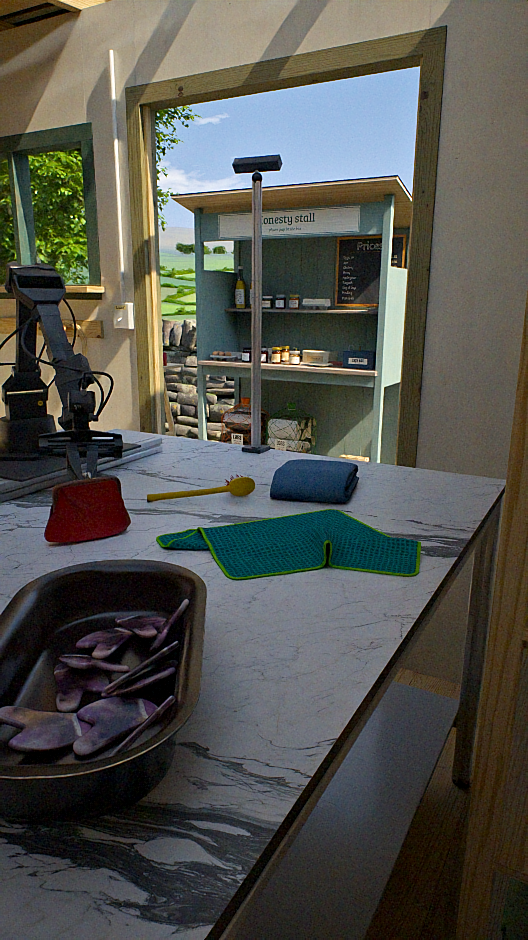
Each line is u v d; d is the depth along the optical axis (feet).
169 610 2.689
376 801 4.377
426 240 6.132
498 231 5.826
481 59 5.586
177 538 3.619
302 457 5.577
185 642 2.120
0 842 1.594
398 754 4.835
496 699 2.706
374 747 4.908
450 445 6.485
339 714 2.102
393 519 4.001
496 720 2.728
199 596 2.422
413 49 5.813
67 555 3.388
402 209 12.004
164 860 1.547
